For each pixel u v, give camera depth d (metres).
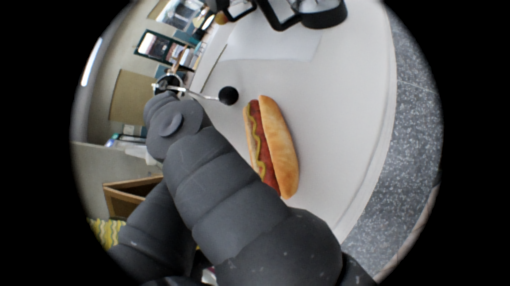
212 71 0.400
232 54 0.334
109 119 2.375
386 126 0.108
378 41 0.104
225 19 0.403
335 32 0.149
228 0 0.225
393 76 0.099
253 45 0.278
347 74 0.141
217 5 0.227
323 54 0.165
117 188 0.227
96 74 1.574
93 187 1.314
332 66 0.156
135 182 0.284
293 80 0.198
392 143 0.105
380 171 0.110
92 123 1.907
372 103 0.119
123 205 0.214
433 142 0.062
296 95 0.192
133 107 2.925
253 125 0.183
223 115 0.312
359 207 0.118
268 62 0.238
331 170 0.148
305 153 0.174
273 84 0.224
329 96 0.158
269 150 0.167
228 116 0.298
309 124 0.175
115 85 2.230
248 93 0.263
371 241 0.096
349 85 0.140
